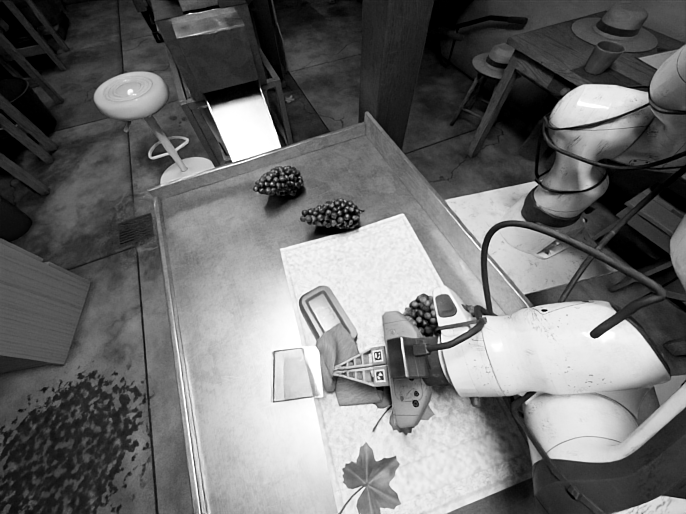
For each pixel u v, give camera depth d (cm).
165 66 282.0
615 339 23.1
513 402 30.6
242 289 58.6
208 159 208.5
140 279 157.7
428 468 42.2
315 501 40.9
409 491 40.9
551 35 141.7
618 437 23.0
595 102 45.8
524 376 26.7
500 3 209.5
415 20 69.8
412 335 36.6
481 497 40.4
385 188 72.6
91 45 309.7
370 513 39.5
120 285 156.0
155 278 157.8
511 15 205.5
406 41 73.2
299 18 335.0
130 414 123.2
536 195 64.8
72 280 146.0
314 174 75.8
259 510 40.5
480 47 238.0
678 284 149.4
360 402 45.9
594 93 46.1
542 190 62.7
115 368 133.3
